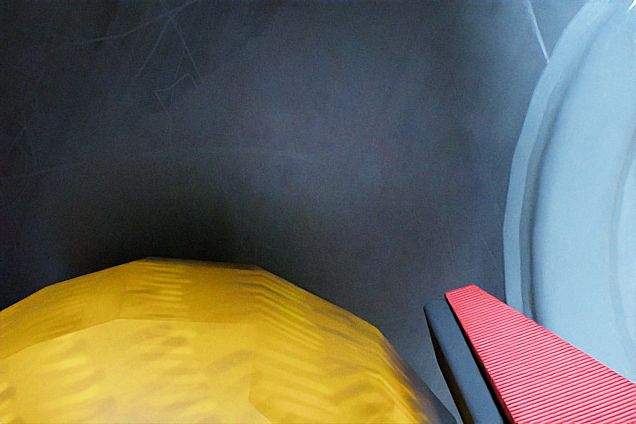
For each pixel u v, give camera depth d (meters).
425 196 0.097
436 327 0.065
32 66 0.092
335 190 0.096
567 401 0.051
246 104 0.094
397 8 0.094
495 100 0.096
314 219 0.097
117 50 0.092
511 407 0.052
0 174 0.093
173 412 0.052
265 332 0.060
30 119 0.093
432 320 0.067
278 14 0.093
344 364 0.061
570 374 0.054
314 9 0.093
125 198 0.095
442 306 0.068
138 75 0.093
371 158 0.096
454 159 0.097
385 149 0.096
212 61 0.093
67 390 0.054
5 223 0.094
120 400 0.053
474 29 0.095
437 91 0.096
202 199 0.096
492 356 0.058
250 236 0.097
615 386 0.051
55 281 0.096
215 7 0.093
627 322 0.102
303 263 0.097
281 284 0.069
